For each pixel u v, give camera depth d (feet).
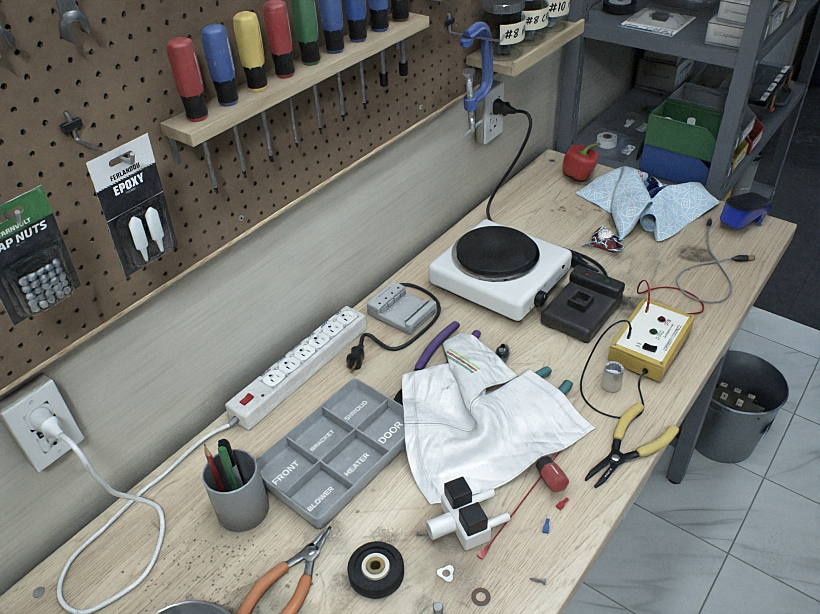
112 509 3.405
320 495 3.399
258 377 3.878
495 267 4.284
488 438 3.488
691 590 5.993
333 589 3.040
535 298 4.215
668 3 5.514
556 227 5.015
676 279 4.488
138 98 2.688
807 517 6.451
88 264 2.787
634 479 3.384
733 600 5.901
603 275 4.307
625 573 6.149
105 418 3.263
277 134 3.341
